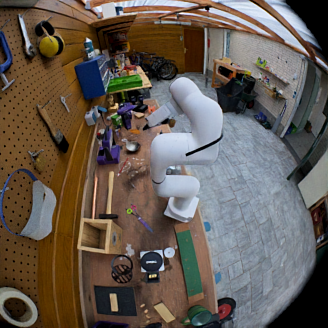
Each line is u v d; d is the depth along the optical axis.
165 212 0.636
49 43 0.303
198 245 0.496
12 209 0.212
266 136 1.957
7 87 0.204
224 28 2.224
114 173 0.851
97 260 0.510
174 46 3.904
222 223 1.234
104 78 0.911
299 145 1.549
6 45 0.144
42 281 0.208
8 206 0.202
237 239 1.046
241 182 1.505
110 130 0.814
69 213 0.509
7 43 0.142
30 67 0.294
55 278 0.267
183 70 4.687
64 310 0.194
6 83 0.195
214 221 1.278
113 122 1.127
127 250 0.537
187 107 0.296
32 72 0.310
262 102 2.210
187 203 0.495
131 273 0.452
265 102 2.098
